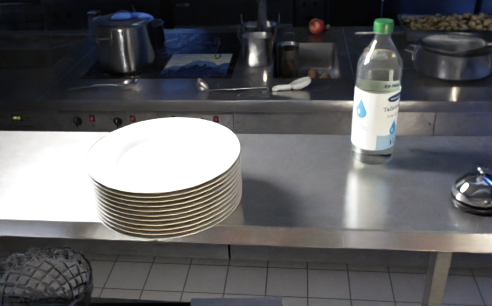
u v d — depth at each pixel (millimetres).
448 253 1036
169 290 2574
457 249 858
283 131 2269
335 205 922
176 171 866
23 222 932
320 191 962
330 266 2672
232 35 2984
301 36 2913
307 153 1086
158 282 2626
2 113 2379
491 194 866
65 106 2291
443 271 1059
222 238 900
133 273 2692
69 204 962
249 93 2248
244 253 2722
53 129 2392
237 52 2721
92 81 2455
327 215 898
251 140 1147
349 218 888
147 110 2257
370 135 993
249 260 2739
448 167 1014
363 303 2444
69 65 2666
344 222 879
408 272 2609
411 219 878
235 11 4358
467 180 886
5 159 1122
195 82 2386
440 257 1043
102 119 2338
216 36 2981
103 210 856
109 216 839
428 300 1102
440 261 1048
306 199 942
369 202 925
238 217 904
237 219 899
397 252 2611
